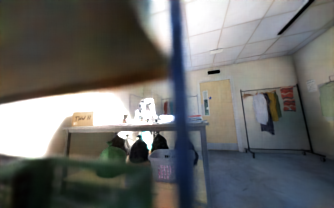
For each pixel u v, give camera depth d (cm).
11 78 29.5
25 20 13.5
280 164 192.8
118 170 23.7
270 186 133.6
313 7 153.6
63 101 149.4
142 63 24.7
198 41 211.0
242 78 294.5
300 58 249.6
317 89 219.5
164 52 21.1
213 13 156.1
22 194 29.9
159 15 155.9
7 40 16.5
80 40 17.1
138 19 14.0
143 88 378.6
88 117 145.0
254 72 288.3
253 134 271.1
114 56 21.7
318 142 225.6
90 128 130.4
